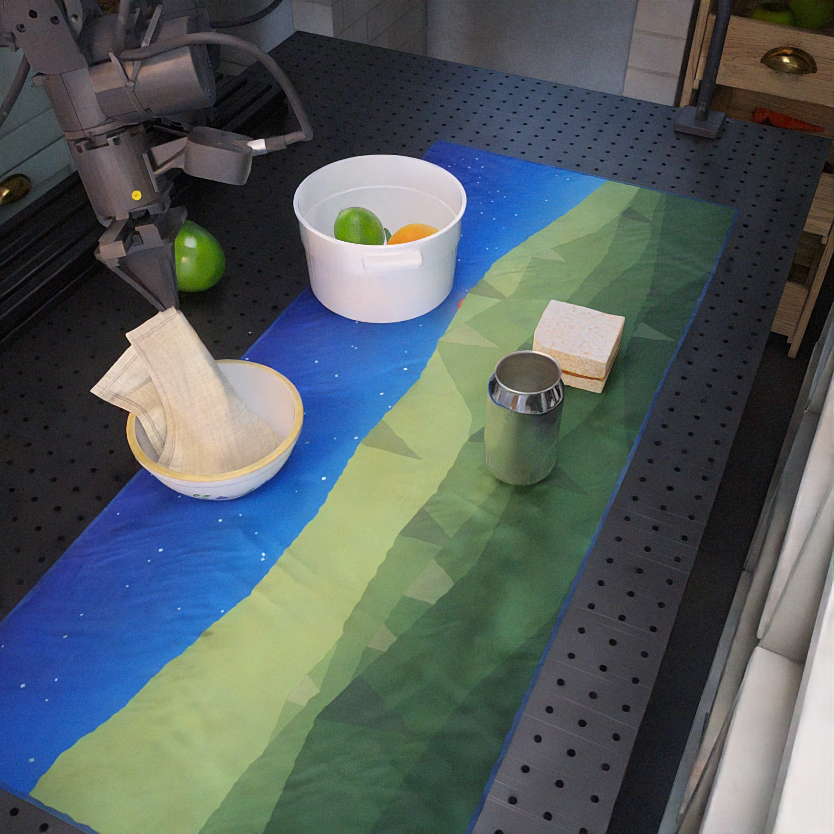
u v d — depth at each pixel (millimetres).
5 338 1011
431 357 1012
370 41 2425
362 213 1079
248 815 669
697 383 985
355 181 1108
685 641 1712
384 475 894
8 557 827
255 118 1317
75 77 682
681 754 1562
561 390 823
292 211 1211
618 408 958
